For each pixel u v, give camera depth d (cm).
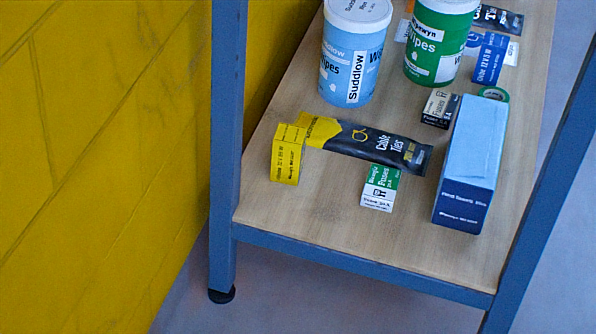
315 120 155.3
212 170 131.3
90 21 86.2
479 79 169.0
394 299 157.1
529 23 187.8
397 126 158.1
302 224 137.8
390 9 150.7
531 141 158.0
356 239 136.3
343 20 147.1
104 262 108.1
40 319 93.3
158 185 121.5
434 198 144.7
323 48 155.6
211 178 132.5
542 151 191.8
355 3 151.3
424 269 132.8
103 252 106.8
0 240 79.6
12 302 85.5
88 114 91.5
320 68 159.6
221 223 138.9
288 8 176.8
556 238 172.1
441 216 138.4
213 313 151.5
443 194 135.1
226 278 148.2
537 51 180.0
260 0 152.0
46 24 77.6
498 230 140.4
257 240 139.4
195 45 121.7
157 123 114.2
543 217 117.8
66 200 91.7
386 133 153.8
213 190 134.2
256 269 159.7
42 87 79.8
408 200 143.9
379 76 169.2
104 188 101.5
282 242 137.8
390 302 156.5
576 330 155.4
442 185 134.0
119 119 100.5
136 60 101.0
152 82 108.3
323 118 156.7
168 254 135.8
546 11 192.0
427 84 167.0
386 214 141.0
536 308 158.4
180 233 139.6
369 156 150.0
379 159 149.7
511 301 130.7
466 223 137.8
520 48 180.4
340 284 158.7
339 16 147.8
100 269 107.3
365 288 158.5
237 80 118.2
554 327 155.5
